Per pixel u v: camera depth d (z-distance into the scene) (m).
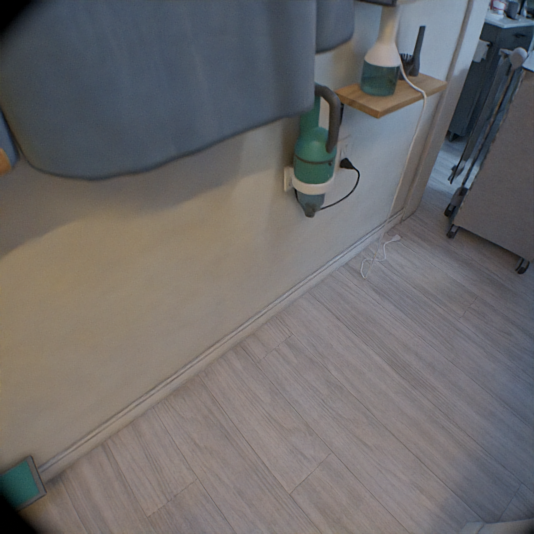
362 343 1.272
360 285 1.457
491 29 1.698
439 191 1.919
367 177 1.193
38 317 0.598
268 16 0.424
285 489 0.945
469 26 0.999
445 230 1.697
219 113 0.484
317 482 0.958
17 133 0.338
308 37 0.456
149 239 0.684
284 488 0.947
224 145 0.671
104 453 0.994
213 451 1.015
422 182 1.579
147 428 1.055
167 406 1.107
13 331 0.573
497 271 1.514
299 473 0.976
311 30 0.451
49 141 0.354
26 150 0.358
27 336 0.602
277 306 1.304
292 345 1.265
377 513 0.897
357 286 1.453
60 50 0.293
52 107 0.328
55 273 0.573
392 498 0.923
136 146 0.419
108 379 0.863
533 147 1.152
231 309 1.093
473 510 0.885
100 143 0.389
